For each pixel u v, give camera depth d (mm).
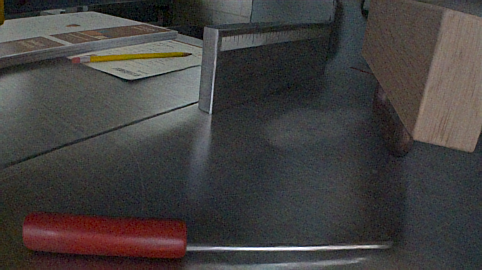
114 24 643
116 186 219
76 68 423
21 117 286
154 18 2063
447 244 207
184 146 278
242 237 194
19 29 542
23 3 224
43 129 272
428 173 291
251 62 368
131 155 256
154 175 237
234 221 206
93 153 251
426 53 203
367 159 300
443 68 191
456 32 182
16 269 149
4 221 174
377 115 367
